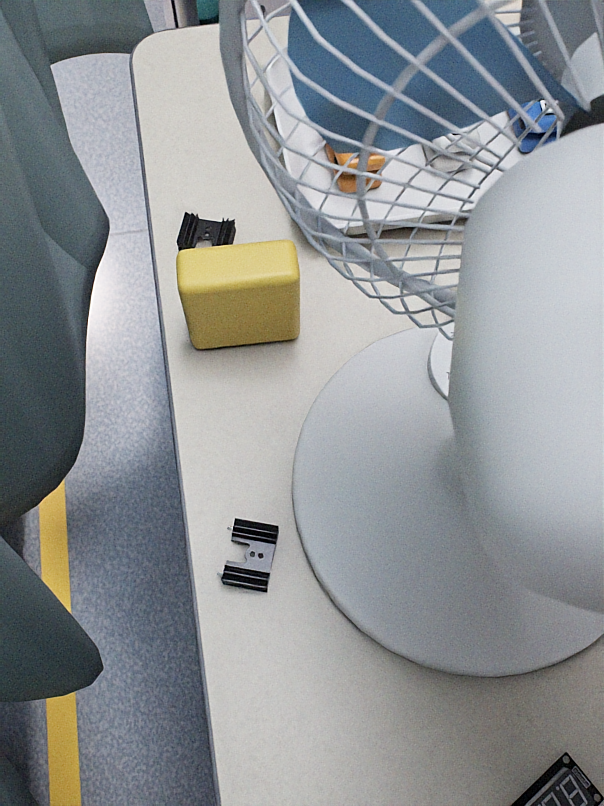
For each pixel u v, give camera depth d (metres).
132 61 0.612
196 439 0.476
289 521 0.454
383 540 0.424
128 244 1.427
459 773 0.399
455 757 0.402
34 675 0.609
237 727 0.407
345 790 0.395
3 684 0.585
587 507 0.156
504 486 0.172
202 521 0.454
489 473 0.178
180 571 1.173
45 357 0.701
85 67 1.615
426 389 0.460
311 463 0.452
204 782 1.052
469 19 0.178
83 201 0.915
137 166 1.505
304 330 0.509
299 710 0.411
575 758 0.402
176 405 0.485
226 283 0.438
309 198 0.547
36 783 1.049
